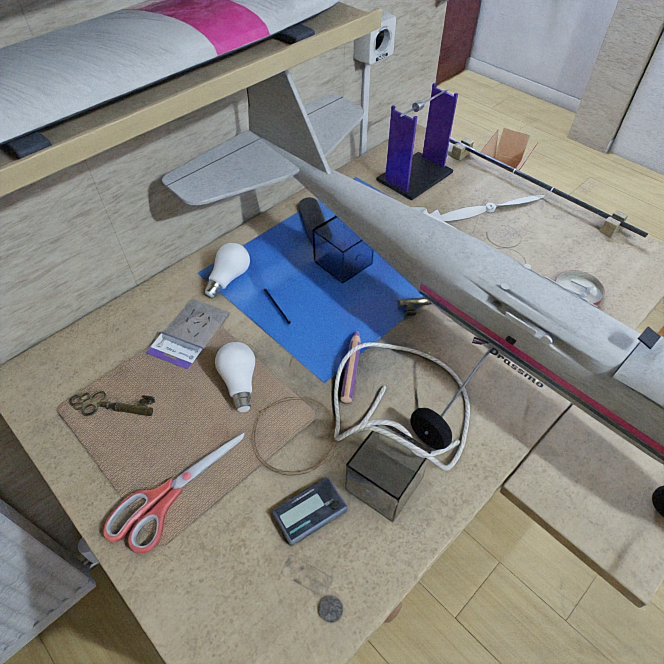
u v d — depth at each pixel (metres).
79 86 0.480
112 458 0.740
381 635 1.306
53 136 0.491
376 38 1.004
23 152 0.457
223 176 0.823
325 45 0.612
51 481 0.723
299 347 0.860
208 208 0.984
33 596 1.103
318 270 0.970
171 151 0.859
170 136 0.842
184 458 0.739
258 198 1.063
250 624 0.611
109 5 0.674
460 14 2.790
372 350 0.856
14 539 0.959
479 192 1.110
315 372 0.829
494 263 0.663
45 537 1.095
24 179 0.459
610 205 2.336
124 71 0.499
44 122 0.463
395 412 0.784
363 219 0.765
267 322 0.894
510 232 1.030
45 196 0.755
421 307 0.912
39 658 1.284
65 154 0.471
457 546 1.436
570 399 0.642
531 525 1.468
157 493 0.696
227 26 0.553
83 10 0.657
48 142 0.467
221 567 0.651
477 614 1.332
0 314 0.809
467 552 1.426
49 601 1.156
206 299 0.930
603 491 0.706
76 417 0.782
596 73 2.408
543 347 0.624
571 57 2.688
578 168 2.511
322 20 0.647
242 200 1.035
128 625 1.326
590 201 2.355
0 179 0.445
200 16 0.563
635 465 0.729
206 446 0.750
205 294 0.937
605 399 0.597
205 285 0.951
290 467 0.731
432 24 1.138
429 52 1.185
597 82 2.426
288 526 0.665
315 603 0.624
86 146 0.481
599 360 0.583
